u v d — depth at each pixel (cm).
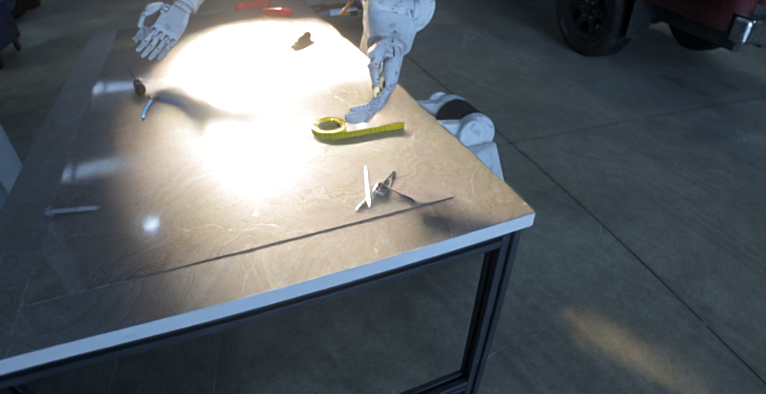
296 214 69.1
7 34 338.4
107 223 65.5
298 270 60.0
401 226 67.9
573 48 360.8
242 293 56.3
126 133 88.7
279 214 68.9
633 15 295.5
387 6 78.7
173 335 56.2
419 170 79.6
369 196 71.7
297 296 61.2
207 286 56.9
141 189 73.0
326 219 68.4
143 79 112.8
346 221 68.1
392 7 78.9
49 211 64.7
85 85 111.3
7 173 102.5
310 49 129.7
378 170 79.3
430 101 162.3
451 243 66.8
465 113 154.1
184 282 57.2
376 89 78.7
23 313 50.5
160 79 112.4
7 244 60.5
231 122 92.5
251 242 63.7
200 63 121.4
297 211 69.7
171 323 53.1
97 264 58.3
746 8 224.5
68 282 55.1
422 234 66.6
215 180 75.6
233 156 81.9
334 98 102.4
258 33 143.4
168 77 113.4
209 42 136.9
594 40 335.5
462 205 72.4
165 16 108.9
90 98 103.7
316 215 69.0
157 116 94.9
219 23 155.0
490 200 73.7
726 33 268.1
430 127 92.8
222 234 64.8
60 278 55.6
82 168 77.8
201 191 73.0
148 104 98.1
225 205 70.2
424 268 69.1
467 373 99.7
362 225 67.8
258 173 77.6
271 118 94.1
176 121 92.9
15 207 67.9
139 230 64.6
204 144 85.2
